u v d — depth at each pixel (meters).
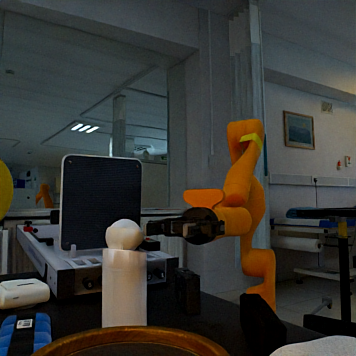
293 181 3.405
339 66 3.696
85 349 0.291
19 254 1.930
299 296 2.673
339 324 1.653
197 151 2.652
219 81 2.750
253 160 0.886
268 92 3.409
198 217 0.588
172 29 2.576
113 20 2.327
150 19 2.483
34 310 0.795
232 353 0.557
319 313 2.235
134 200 1.186
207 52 2.716
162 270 0.989
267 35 3.127
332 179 3.745
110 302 0.603
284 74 3.226
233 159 0.980
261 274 0.998
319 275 2.909
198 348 0.285
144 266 0.634
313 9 2.735
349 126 4.104
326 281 3.172
